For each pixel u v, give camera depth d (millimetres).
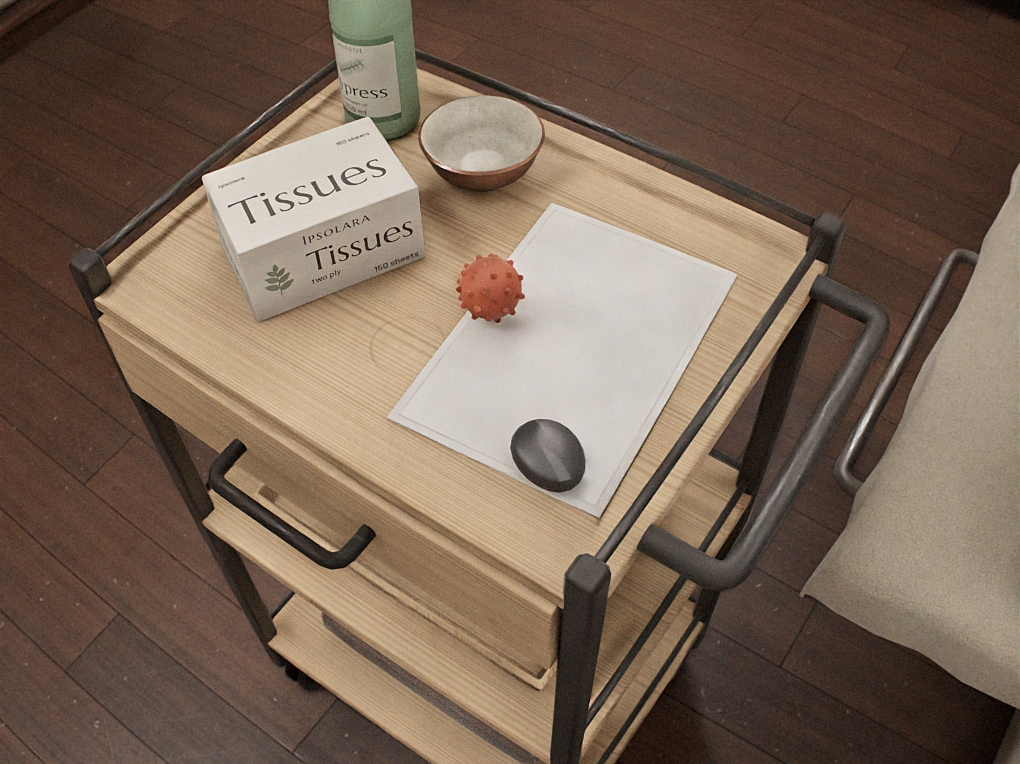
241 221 668
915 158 2006
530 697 880
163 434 873
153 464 1590
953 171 1984
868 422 1049
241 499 687
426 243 750
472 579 626
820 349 1706
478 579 620
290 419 658
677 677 1369
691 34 2265
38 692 1356
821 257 731
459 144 795
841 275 1808
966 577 835
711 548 964
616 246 742
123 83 2210
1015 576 832
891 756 1285
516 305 687
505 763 1146
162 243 758
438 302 715
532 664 890
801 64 2198
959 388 955
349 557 662
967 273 1811
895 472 901
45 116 2152
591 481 624
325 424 655
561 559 595
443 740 1164
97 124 2121
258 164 703
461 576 634
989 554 847
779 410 883
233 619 1430
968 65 2216
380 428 653
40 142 2095
